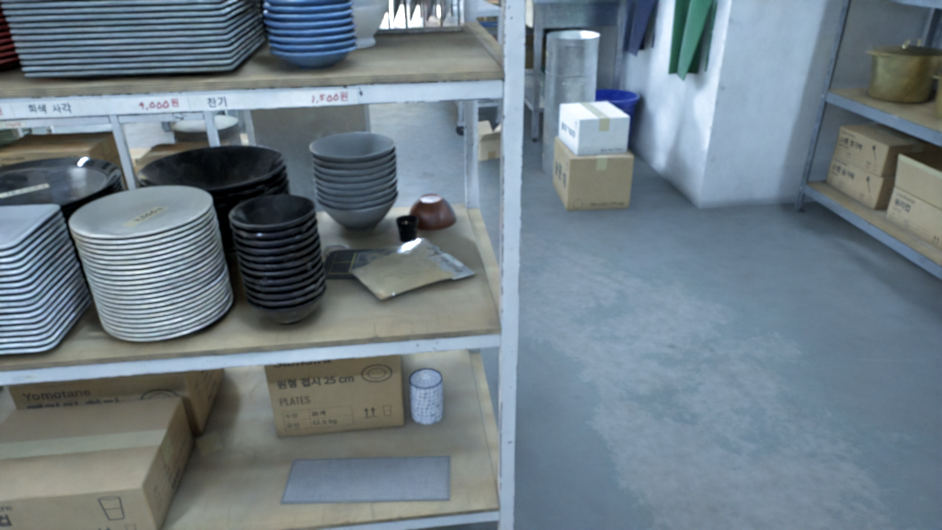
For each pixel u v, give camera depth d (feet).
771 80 9.361
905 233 8.174
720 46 9.161
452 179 11.525
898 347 6.786
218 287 3.761
